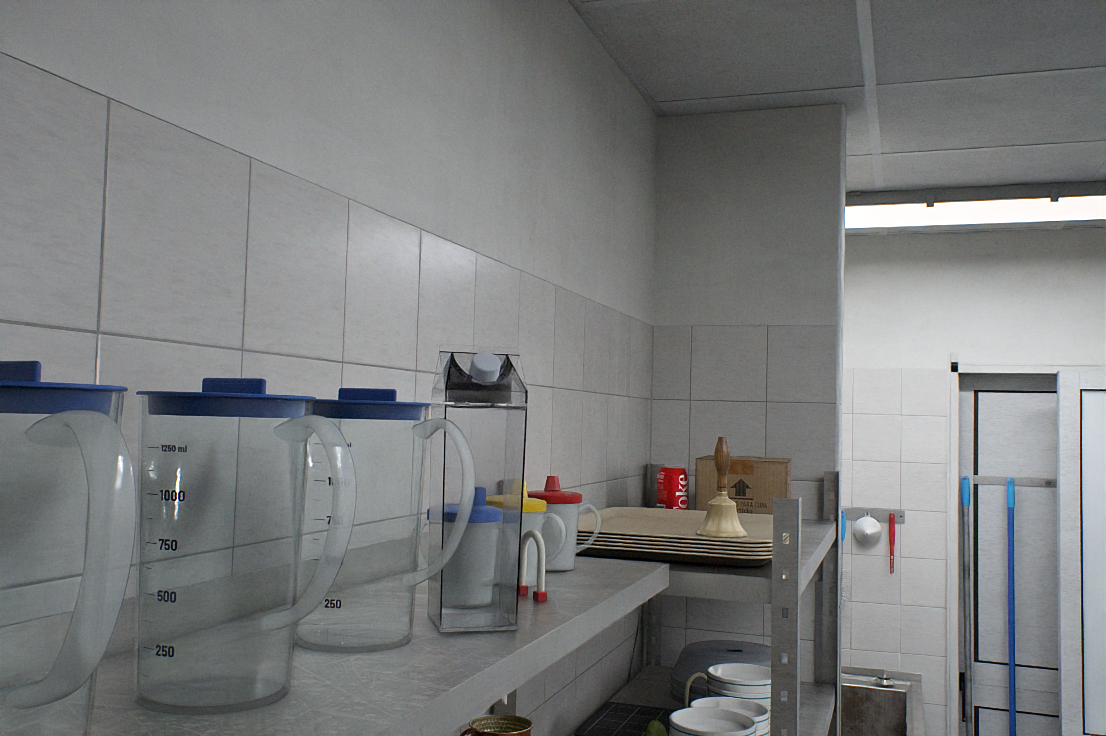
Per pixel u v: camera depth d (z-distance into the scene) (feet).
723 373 8.083
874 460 13.145
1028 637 12.800
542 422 5.758
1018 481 12.929
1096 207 10.134
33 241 2.391
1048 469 12.840
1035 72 7.160
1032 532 12.854
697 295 8.185
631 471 7.672
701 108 8.155
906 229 12.862
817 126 7.968
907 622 12.906
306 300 3.467
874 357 13.220
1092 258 12.498
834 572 7.626
